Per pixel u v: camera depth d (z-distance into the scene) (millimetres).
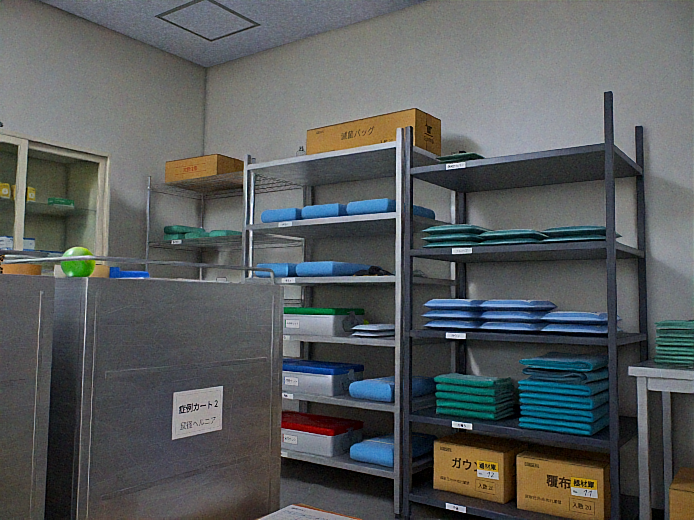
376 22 3854
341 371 3213
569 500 2526
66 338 1298
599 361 2529
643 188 2877
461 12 3518
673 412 2776
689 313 2765
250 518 1618
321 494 3190
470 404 2772
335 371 3172
